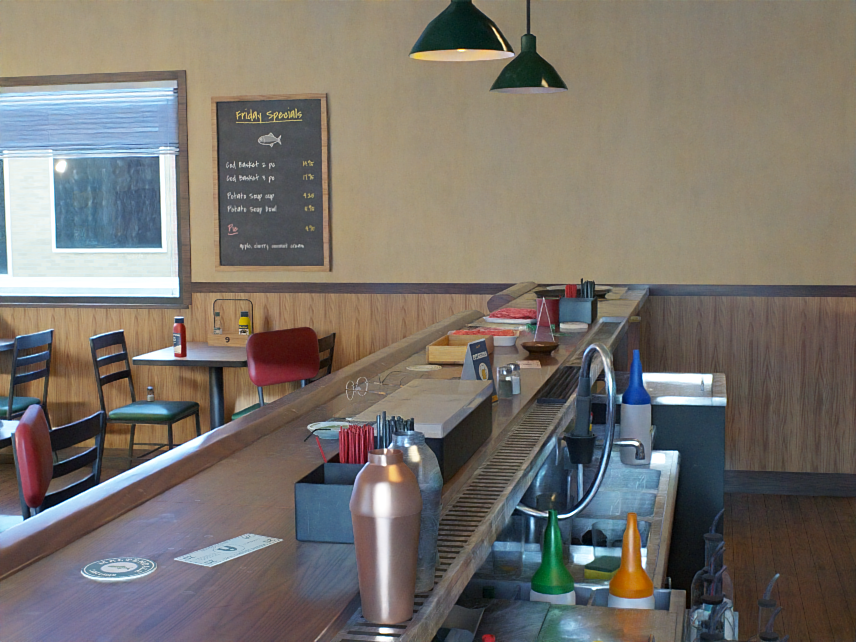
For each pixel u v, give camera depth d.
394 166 6.931
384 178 6.950
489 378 3.046
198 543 1.854
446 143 6.858
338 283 7.057
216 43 7.081
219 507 2.067
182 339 6.515
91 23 7.229
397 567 1.547
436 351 3.754
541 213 6.785
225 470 2.344
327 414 2.926
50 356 7.195
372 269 7.014
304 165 7.027
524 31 6.710
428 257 6.940
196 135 7.158
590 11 6.627
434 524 1.676
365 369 3.537
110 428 7.449
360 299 7.046
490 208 6.841
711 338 6.657
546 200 6.772
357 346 7.076
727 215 6.579
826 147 6.440
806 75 6.427
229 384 7.261
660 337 6.714
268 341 4.567
